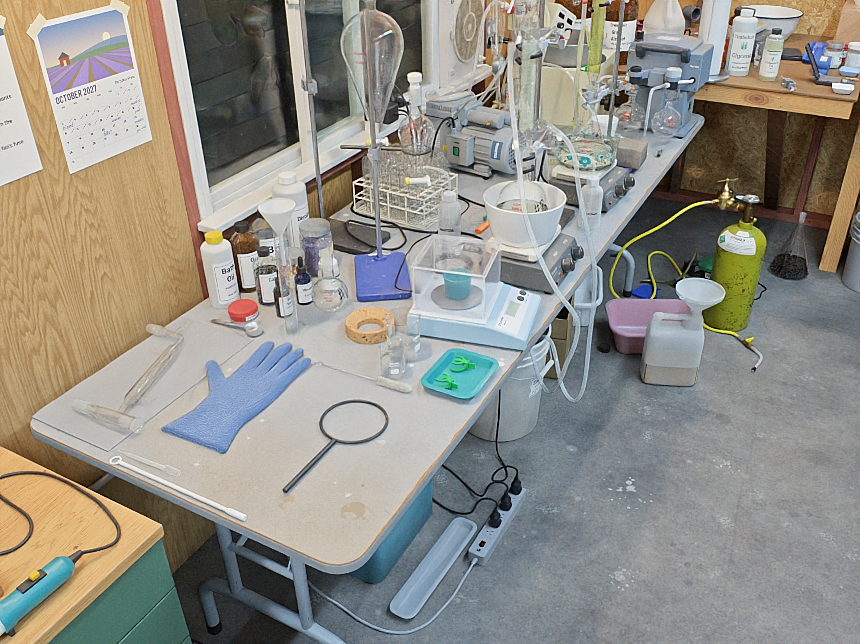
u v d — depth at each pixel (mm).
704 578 2070
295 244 1997
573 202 2273
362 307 1835
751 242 2862
